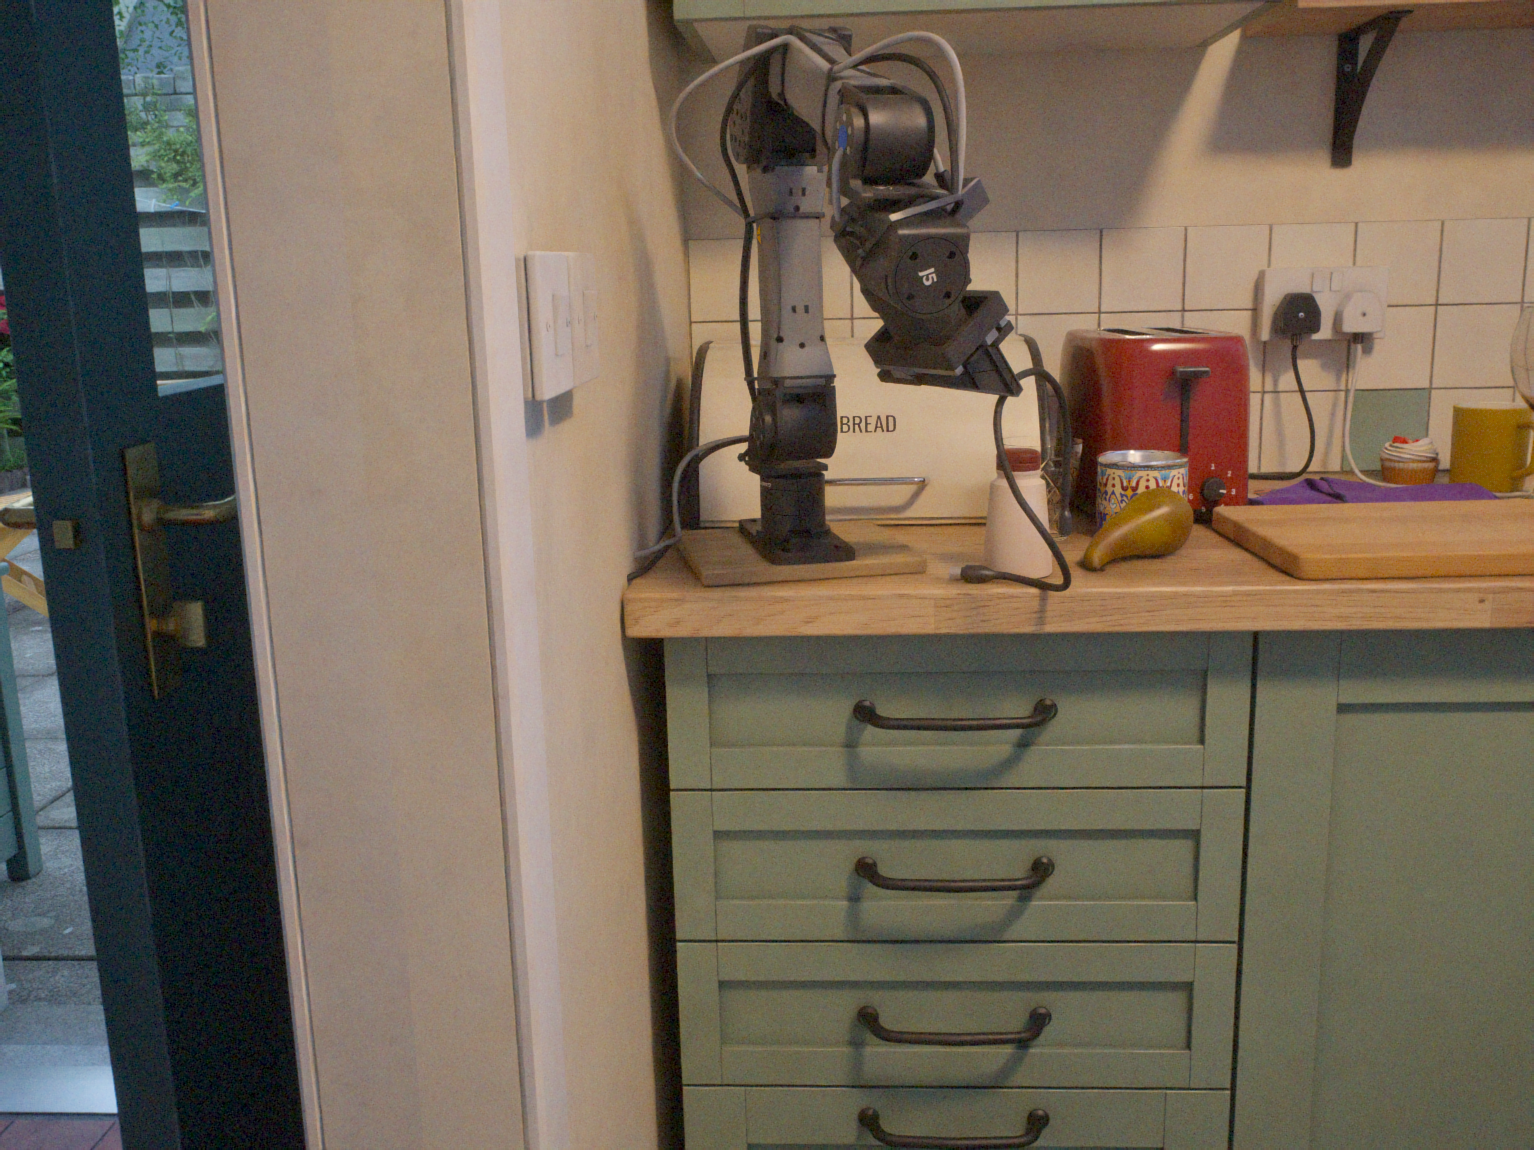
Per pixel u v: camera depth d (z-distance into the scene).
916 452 1.478
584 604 1.058
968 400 1.496
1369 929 1.288
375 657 0.780
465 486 0.757
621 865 1.212
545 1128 0.842
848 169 1.013
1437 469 1.669
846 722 1.271
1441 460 1.753
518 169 0.862
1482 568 1.190
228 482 1.150
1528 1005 1.295
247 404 0.756
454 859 0.804
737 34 1.492
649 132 1.446
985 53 1.676
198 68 0.717
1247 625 1.187
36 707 4.039
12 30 0.871
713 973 1.322
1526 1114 1.319
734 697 1.271
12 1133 2.016
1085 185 1.710
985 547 1.241
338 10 0.707
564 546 0.987
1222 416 1.430
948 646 1.243
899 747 1.267
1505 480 1.584
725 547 1.327
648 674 1.388
